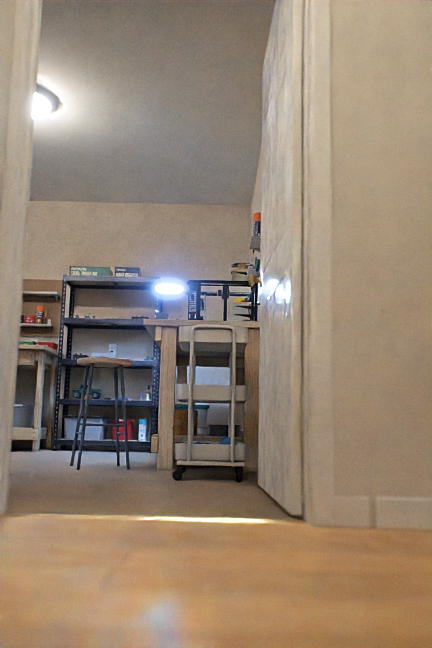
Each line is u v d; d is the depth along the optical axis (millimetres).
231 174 5388
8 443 1825
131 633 821
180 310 5988
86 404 3538
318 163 1878
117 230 6113
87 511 1893
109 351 5923
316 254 1834
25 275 6045
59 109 4337
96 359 3563
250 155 4999
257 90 4026
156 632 827
